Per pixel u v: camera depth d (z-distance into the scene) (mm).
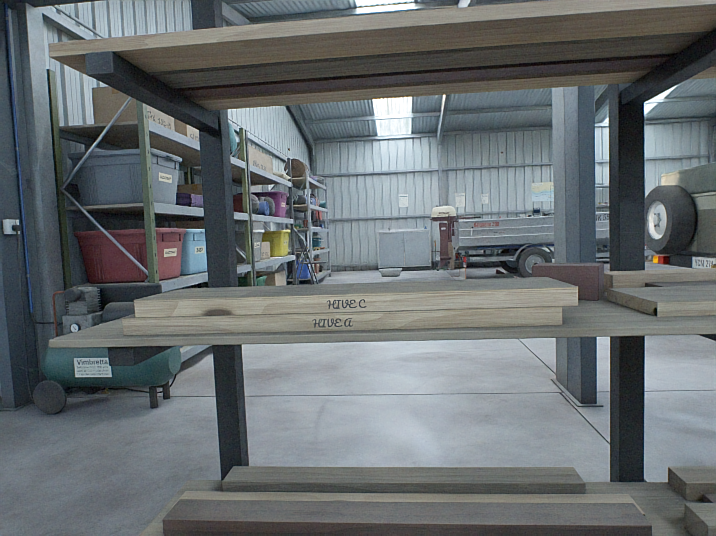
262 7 6415
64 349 2574
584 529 792
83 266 3295
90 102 3426
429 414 2324
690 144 10800
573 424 2132
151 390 2558
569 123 2374
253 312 674
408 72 813
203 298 679
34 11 2723
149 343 670
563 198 2506
